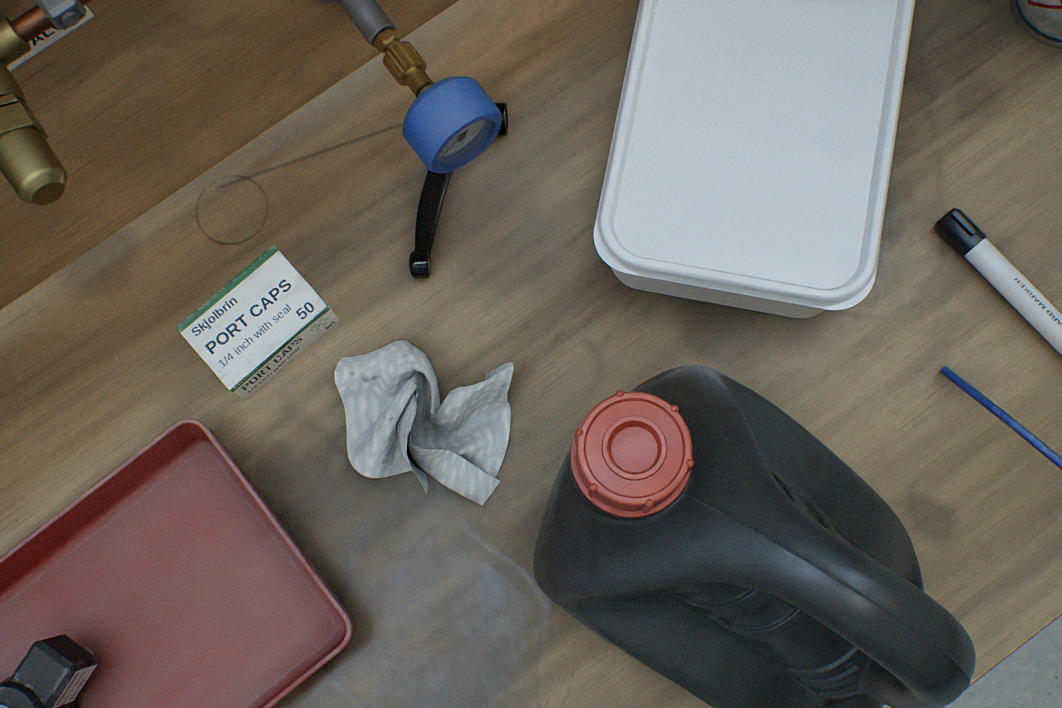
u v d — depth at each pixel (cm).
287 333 67.0
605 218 62.6
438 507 67.7
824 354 68.5
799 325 69.0
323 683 65.8
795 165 63.5
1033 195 70.1
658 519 43.8
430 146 57.2
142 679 65.9
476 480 67.2
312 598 66.4
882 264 69.6
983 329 68.4
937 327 68.5
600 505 42.6
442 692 65.3
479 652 65.7
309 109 74.0
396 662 65.8
